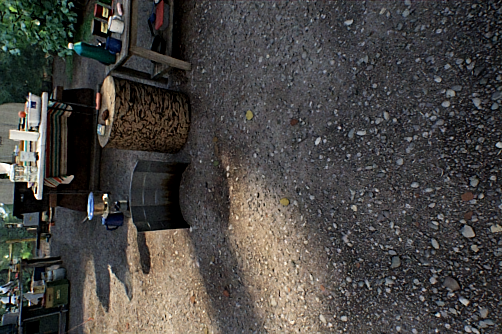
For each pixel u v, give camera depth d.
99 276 3.904
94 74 4.828
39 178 3.160
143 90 1.841
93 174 4.111
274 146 1.357
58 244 7.545
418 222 0.863
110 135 1.765
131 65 3.195
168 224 1.913
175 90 2.258
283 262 1.281
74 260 5.503
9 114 7.866
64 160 3.919
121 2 1.870
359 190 1.010
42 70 11.298
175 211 2.049
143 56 1.859
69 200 4.147
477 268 0.749
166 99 1.923
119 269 3.202
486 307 0.731
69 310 5.705
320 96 1.166
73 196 4.179
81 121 4.245
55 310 5.684
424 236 0.845
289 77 1.301
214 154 1.767
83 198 4.261
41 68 11.362
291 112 1.278
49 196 3.923
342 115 1.082
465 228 0.765
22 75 11.271
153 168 1.917
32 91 12.042
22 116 3.689
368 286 0.971
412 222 0.872
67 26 6.485
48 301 5.507
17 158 4.243
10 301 5.874
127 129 1.792
